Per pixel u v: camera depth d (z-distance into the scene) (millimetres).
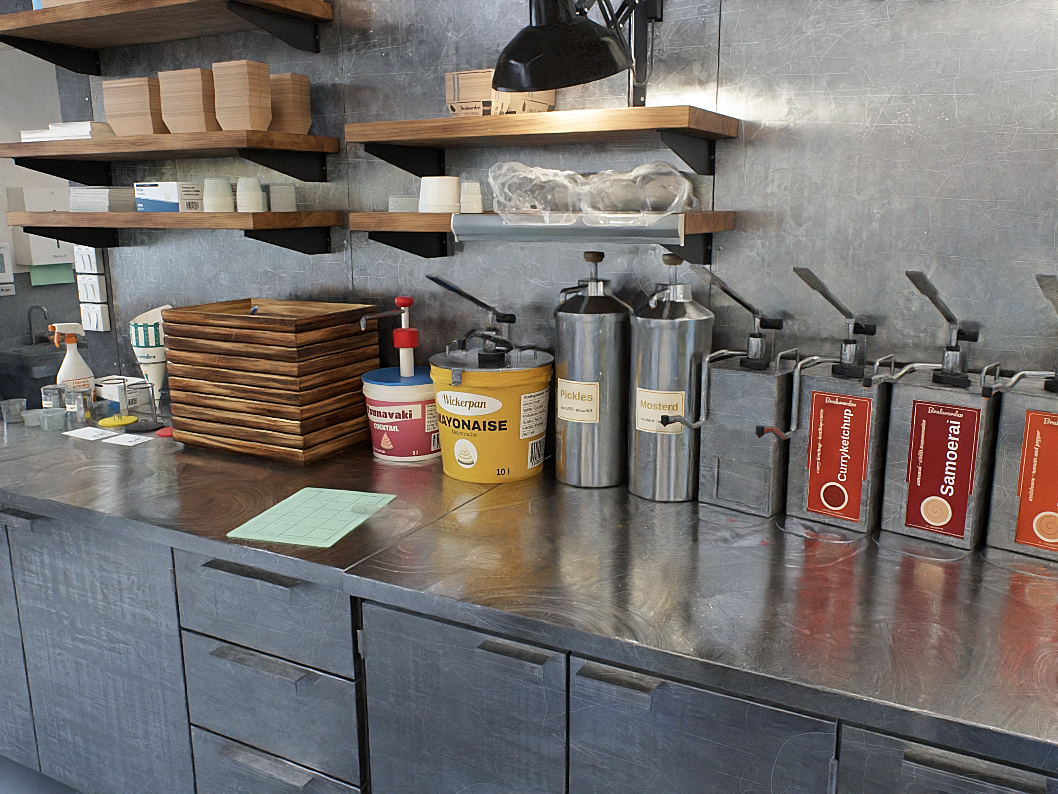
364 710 1654
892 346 1800
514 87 1539
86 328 2936
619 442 1960
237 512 1821
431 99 2192
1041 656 1232
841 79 1749
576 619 1348
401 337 2171
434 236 2213
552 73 1507
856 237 1792
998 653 1241
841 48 1738
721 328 1959
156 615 1855
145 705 1934
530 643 1407
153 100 2243
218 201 2213
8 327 4213
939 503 1611
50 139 2425
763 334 1918
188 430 2284
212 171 2579
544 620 1347
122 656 1939
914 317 1770
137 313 2849
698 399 1835
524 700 1428
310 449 2125
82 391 2564
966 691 1146
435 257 2226
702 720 1283
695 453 1857
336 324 2176
